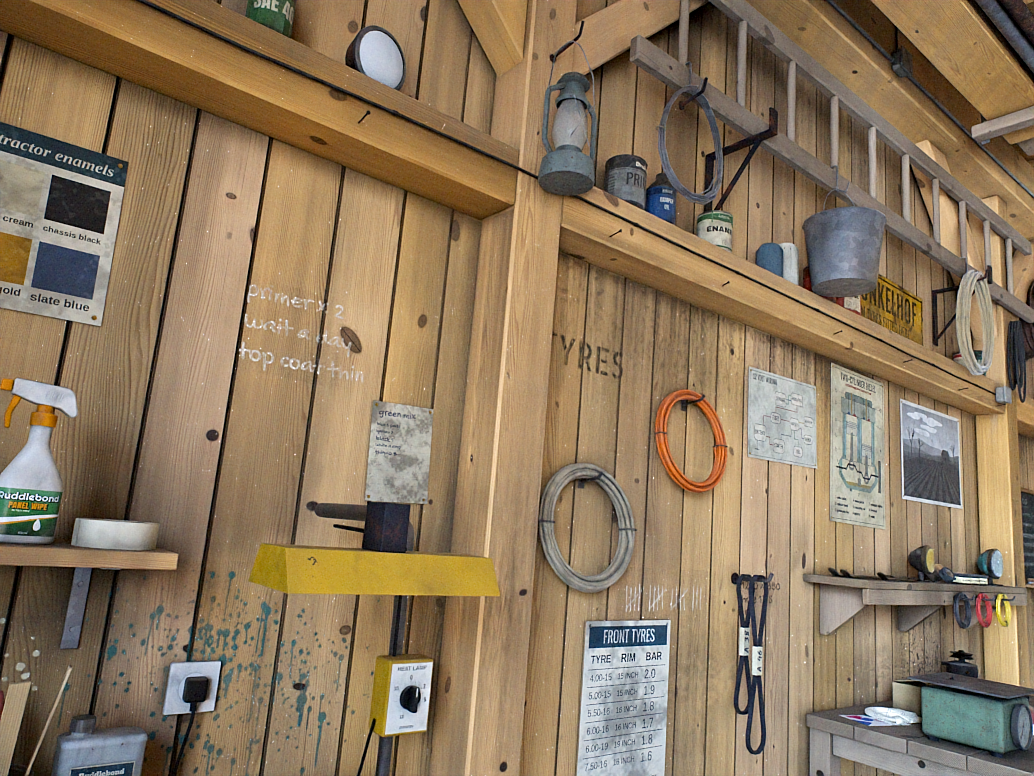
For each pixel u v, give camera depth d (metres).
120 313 1.276
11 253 1.181
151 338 1.303
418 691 1.325
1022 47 2.489
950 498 3.338
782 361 2.580
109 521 1.057
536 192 1.727
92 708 1.200
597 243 1.870
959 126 3.300
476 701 1.487
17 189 1.194
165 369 1.313
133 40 1.203
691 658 2.125
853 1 2.755
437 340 1.684
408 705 1.327
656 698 2.007
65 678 1.048
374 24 1.659
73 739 1.066
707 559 2.214
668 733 2.034
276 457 1.424
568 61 1.839
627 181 1.979
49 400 1.050
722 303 2.252
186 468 1.319
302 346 1.479
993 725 2.072
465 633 1.543
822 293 2.518
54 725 1.160
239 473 1.377
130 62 1.258
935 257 3.063
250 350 1.412
